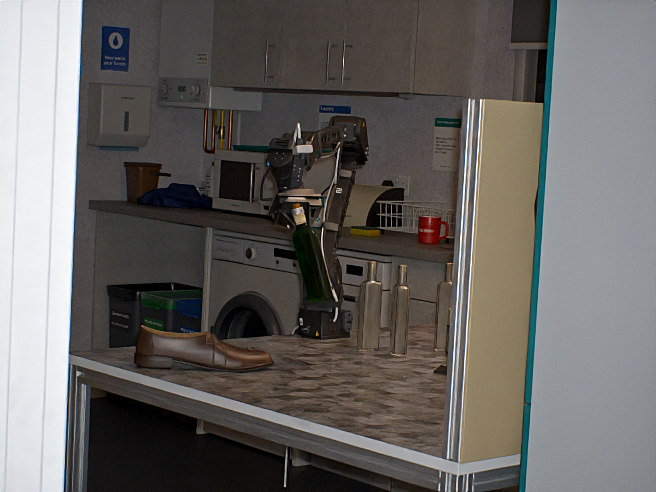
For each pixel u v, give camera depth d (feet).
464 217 7.869
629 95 7.104
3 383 3.463
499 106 7.816
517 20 19.006
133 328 22.046
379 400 9.558
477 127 7.769
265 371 10.406
